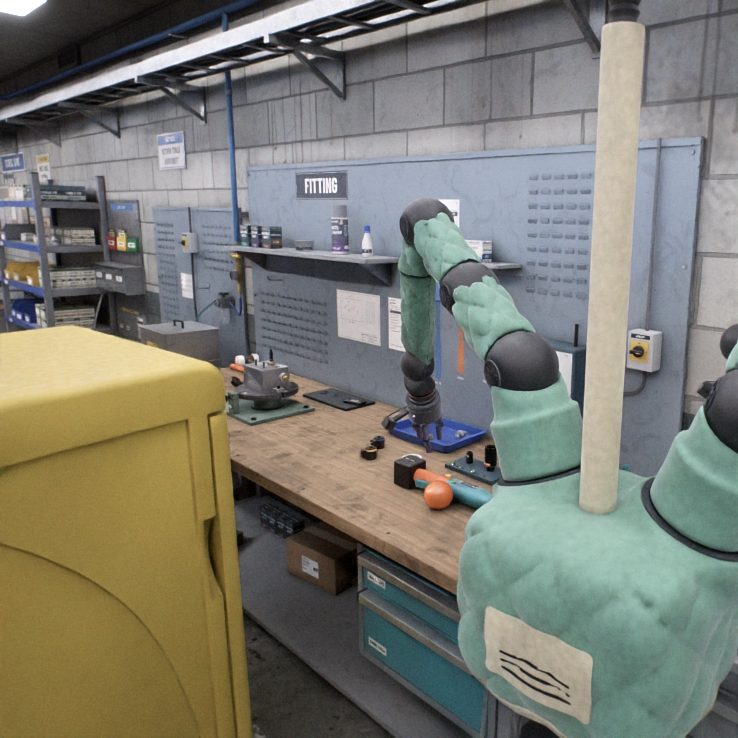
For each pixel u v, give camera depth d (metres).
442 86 2.261
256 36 2.426
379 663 1.701
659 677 0.736
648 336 1.769
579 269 1.957
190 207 3.625
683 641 0.750
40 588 1.376
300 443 2.197
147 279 4.227
